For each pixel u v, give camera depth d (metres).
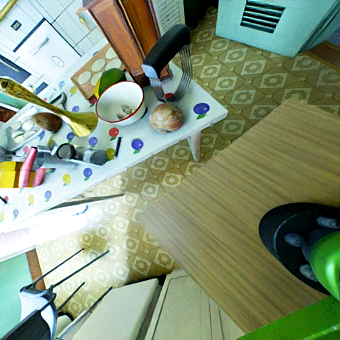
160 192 1.087
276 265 0.192
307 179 0.195
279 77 0.921
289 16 0.753
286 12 0.748
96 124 0.379
